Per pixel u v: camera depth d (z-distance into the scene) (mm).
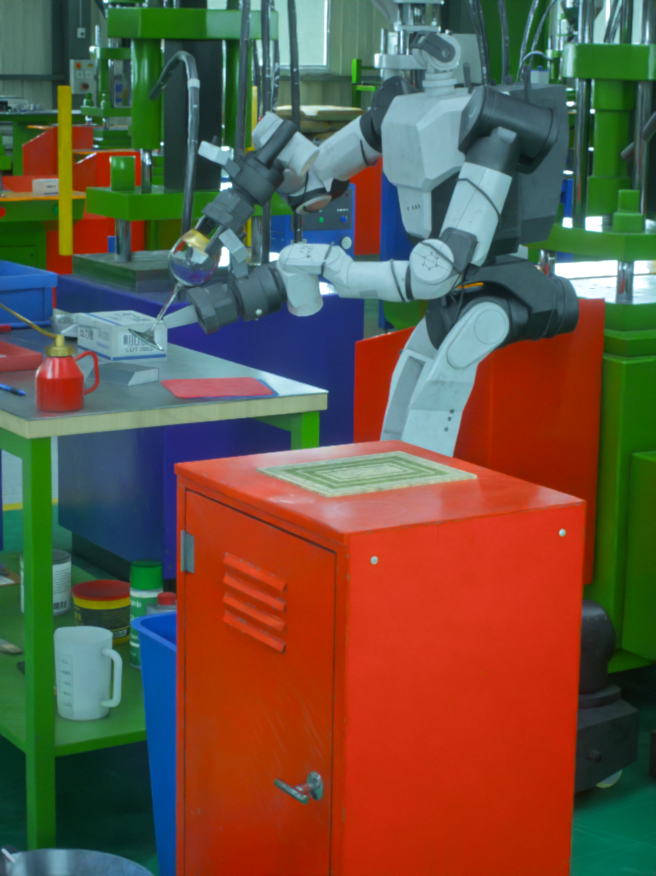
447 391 3705
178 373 3821
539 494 2681
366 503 2612
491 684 2621
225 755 2791
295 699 2606
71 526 5561
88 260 5376
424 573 2529
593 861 3597
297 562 2568
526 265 3719
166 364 3922
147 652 3268
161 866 3351
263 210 5174
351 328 5252
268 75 5079
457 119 3542
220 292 3535
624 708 3913
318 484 2699
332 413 5268
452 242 3444
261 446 5170
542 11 24817
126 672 3914
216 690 2797
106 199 5268
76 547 5619
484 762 2639
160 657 3227
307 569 2548
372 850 2566
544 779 2701
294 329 5159
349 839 2542
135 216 5181
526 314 3750
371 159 3941
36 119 15770
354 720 2512
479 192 3442
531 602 2632
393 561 2500
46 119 15814
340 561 2476
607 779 3928
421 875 2617
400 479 2738
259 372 3848
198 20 5208
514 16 24606
